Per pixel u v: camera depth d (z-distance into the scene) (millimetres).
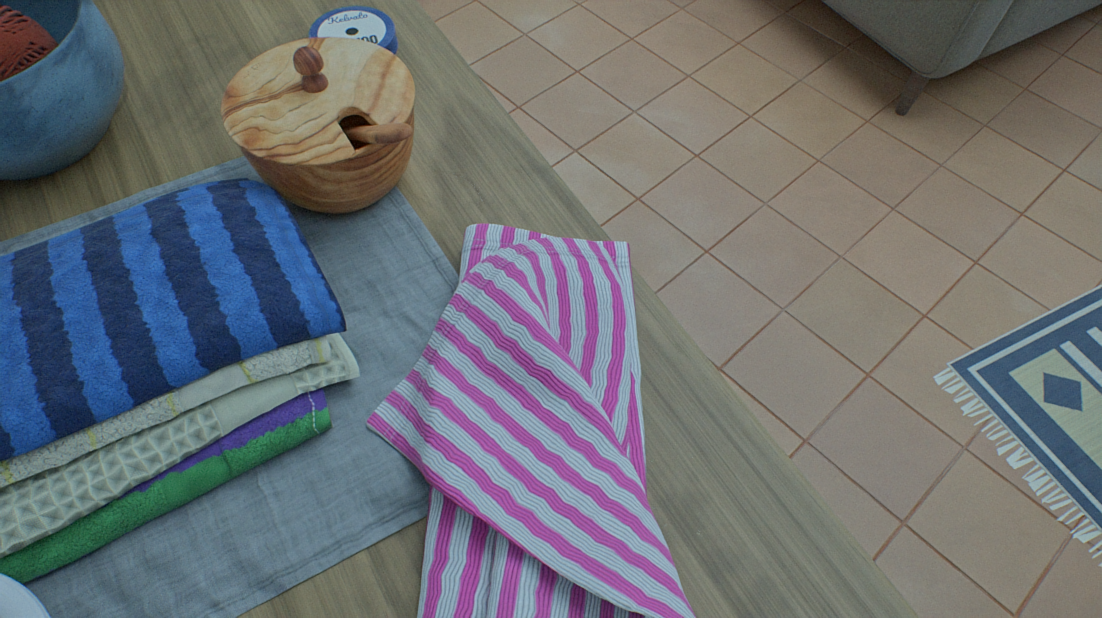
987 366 1368
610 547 325
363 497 368
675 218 1556
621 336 398
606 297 408
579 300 410
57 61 422
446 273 445
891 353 1383
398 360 411
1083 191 1625
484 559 334
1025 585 1153
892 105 1769
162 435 353
